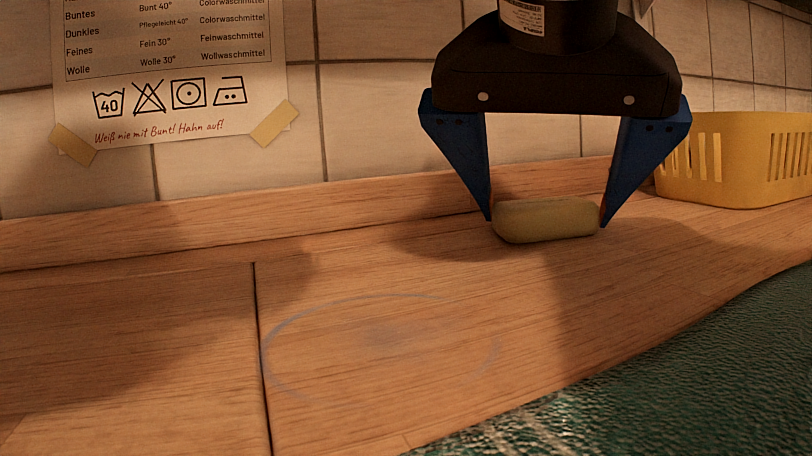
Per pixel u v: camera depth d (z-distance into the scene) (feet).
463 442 0.341
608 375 0.415
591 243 0.968
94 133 1.045
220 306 0.723
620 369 0.422
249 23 1.163
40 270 0.965
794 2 2.261
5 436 0.337
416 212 1.364
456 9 1.388
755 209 1.146
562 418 0.357
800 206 1.124
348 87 1.297
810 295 0.505
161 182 1.136
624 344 0.503
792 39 2.278
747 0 2.032
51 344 0.550
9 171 0.964
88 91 1.023
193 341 0.585
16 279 0.885
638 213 1.238
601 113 0.719
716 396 0.342
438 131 0.881
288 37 1.212
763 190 1.121
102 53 1.023
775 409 0.305
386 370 0.500
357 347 0.563
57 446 0.332
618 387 0.390
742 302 0.526
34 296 0.764
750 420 0.300
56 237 0.989
